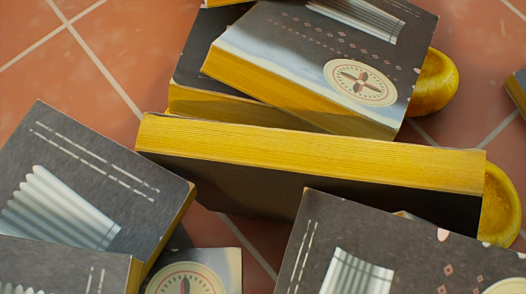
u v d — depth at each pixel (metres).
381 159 0.290
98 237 0.319
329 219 0.292
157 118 0.331
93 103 0.481
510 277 0.195
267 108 0.359
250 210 0.398
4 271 0.289
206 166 0.327
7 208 0.325
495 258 0.203
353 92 0.345
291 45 0.365
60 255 0.293
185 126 0.325
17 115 0.479
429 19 0.457
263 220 0.434
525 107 0.454
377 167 0.289
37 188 0.330
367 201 0.319
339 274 0.274
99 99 0.482
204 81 0.361
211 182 0.355
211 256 0.341
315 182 0.309
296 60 0.353
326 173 0.296
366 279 0.258
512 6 0.512
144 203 0.326
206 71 0.353
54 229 0.320
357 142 0.295
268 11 0.389
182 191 0.328
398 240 0.248
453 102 0.471
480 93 0.474
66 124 0.347
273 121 0.363
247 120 0.364
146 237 0.319
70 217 0.323
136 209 0.325
